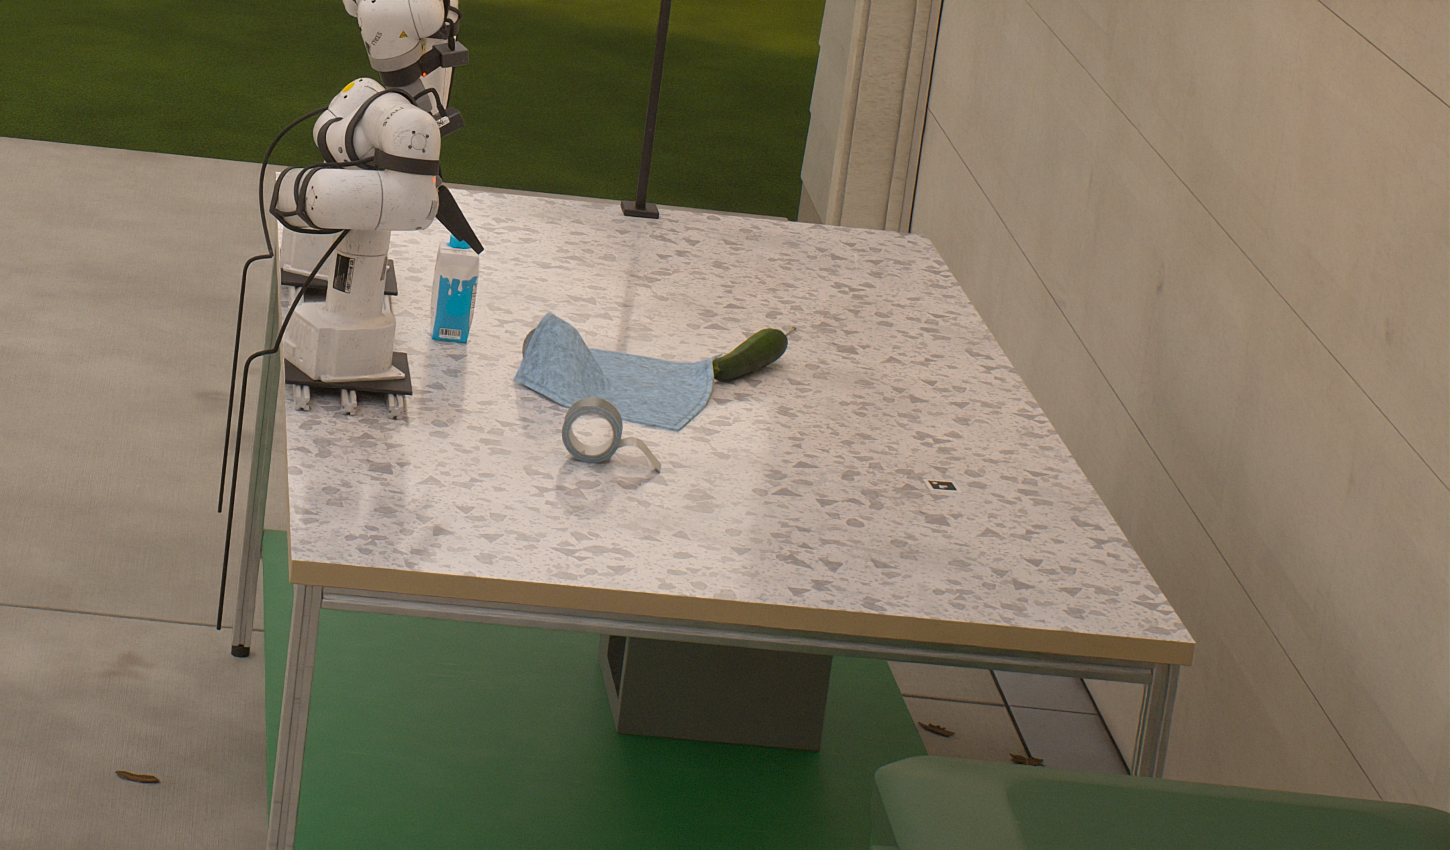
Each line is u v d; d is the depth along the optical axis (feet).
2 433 24.735
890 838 12.075
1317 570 17.871
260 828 19.196
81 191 30.804
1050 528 16.381
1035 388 24.355
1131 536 21.504
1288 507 18.453
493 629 20.199
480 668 19.638
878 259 20.470
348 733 18.623
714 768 18.680
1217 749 19.257
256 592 22.418
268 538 21.198
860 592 15.345
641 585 15.156
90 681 20.830
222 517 23.618
